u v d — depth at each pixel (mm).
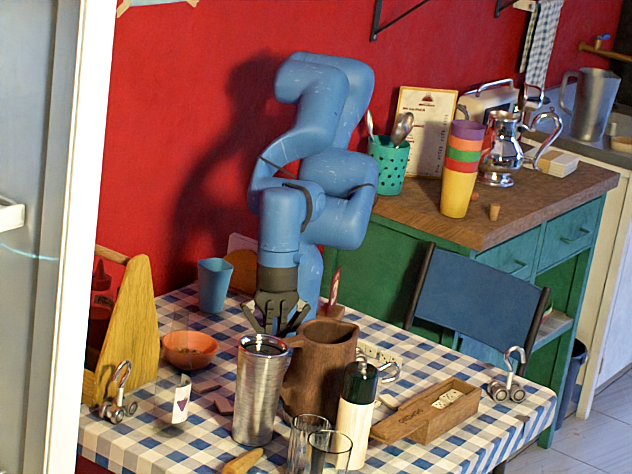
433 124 3448
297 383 2391
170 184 2828
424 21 3500
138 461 2271
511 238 3380
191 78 2778
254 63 2943
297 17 3024
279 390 2332
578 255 3900
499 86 3984
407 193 3363
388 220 3301
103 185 2653
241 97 2941
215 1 2766
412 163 3475
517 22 3953
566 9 4210
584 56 4442
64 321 1726
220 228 3026
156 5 2620
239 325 2801
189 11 2708
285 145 2565
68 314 1728
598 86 4073
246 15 2867
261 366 2287
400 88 3395
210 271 2786
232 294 2943
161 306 2834
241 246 2940
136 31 2595
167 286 2928
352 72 2718
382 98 3443
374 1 3270
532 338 3029
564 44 4279
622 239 4093
